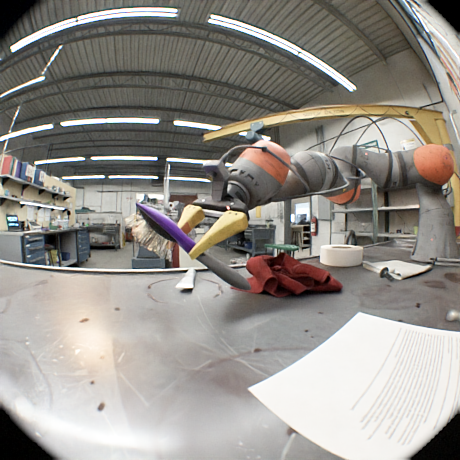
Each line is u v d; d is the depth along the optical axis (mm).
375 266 409
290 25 1561
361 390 78
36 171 1896
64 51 1158
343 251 507
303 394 94
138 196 17359
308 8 1116
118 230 6169
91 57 1665
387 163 465
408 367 74
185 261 3703
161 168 9681
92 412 50
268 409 84
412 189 1785
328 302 271
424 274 291
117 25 1188
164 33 1480
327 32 1511
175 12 923
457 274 203
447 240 313
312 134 3718
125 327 187
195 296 322
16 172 1314
